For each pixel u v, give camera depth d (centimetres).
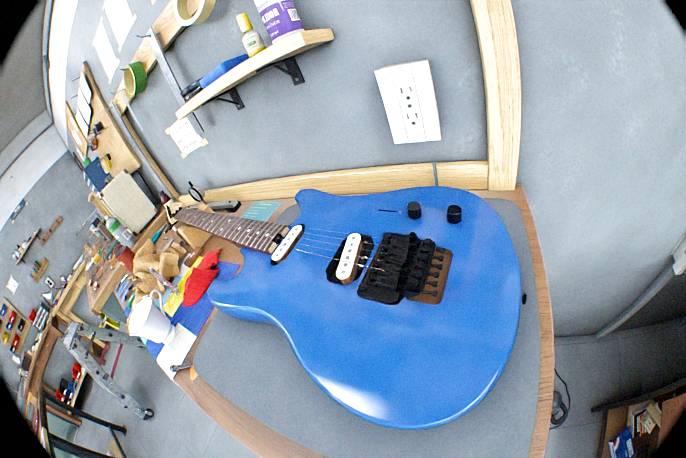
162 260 42.8
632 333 47.8
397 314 21.2
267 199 58.8
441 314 19.8
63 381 75.8
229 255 46.1
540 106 24.5
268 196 57.8
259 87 37.7
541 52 19.1
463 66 25.6
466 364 15.6
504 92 23.9
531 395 13.7
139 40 31.5
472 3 17.3
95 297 54.6
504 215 30.8
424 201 31.7
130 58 36.1
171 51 33.9
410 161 40.4
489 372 14.4
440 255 23.4
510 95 23.8
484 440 12.5
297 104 38.6
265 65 26.4
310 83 34.8
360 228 31.6
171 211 63.2
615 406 26.2
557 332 68.5
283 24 22.3
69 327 73.2
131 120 56.2
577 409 43.5
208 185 68.1
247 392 22.7
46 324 78.0
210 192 66.7
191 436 78.0
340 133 40.7
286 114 40.8
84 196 158.9
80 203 154.0
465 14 20.0
